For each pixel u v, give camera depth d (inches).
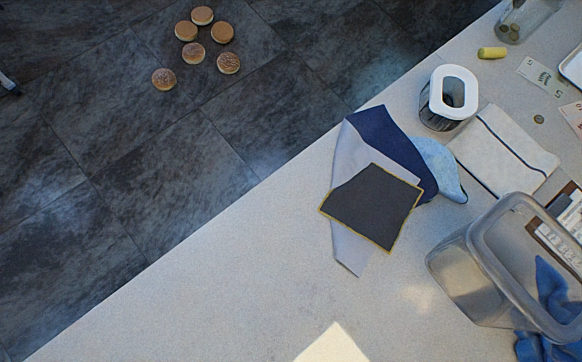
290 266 28.81
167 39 81.75
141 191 70.15
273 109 78.23
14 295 62.44
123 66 78.62
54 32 79.93
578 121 35.37
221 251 28.74
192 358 26.13
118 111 75.13
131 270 65.35
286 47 83.67
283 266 28.76
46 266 64.37
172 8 84.60
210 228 29.25
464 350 27.83
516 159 33.15
